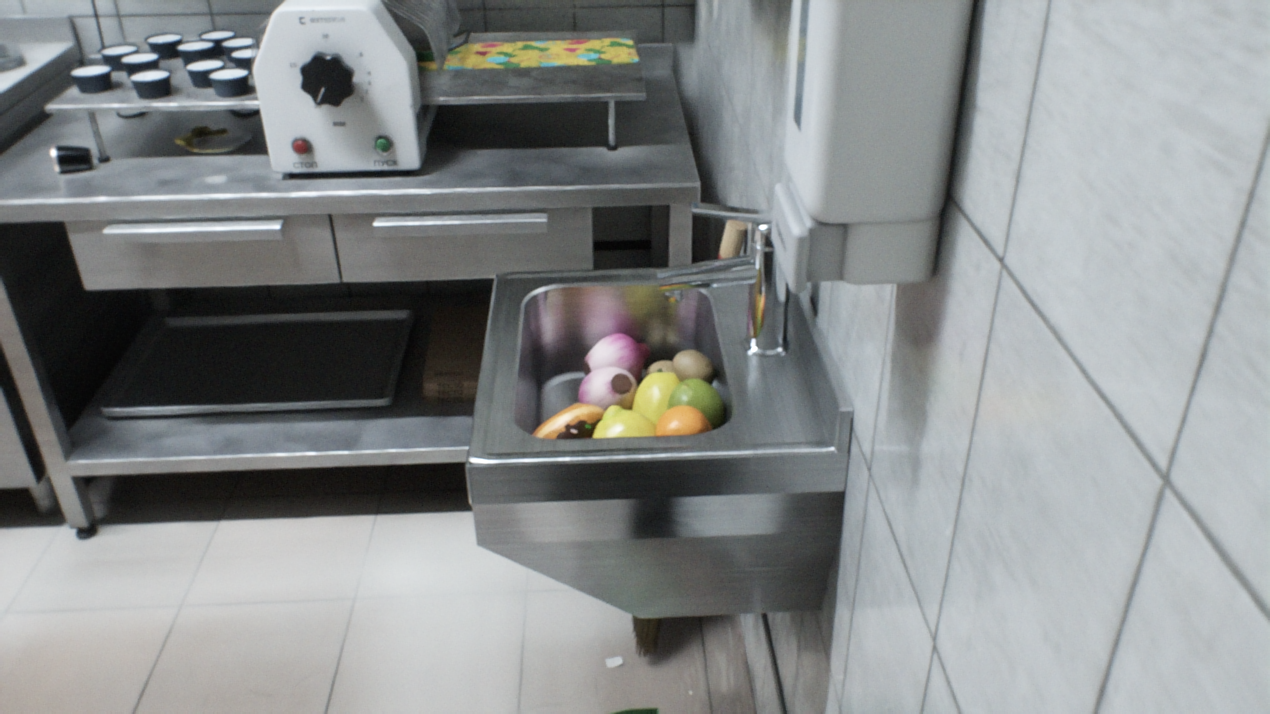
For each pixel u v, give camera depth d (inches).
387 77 71.51
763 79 57.46
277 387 91.98
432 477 94.79
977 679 26.67
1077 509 20.67
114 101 75.98
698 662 76.21
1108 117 18.91
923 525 30.83
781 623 57.26
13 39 92.89
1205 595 16.31
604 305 52.15
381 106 72.49
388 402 89.23
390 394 89.60
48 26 92.50
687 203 74.93
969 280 26.32
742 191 67.26
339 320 101.82
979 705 26.58
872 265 28.53
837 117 26.09
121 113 87.86
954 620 28.31
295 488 93.56
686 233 76.61
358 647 77.63
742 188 67.21
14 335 77.94
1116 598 19.19
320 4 69.62
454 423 88.11
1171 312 17.03
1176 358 16.92
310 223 74.63
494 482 39.73
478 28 95.42
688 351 46.81
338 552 86.41
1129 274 18.34
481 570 84.50
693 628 79.04
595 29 96.00
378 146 73.37
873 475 36.44
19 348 78.50
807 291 46.87
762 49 57.47
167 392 91.41
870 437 36.68
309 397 90.61
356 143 73.71
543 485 39.92
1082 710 20.73
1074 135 20.28
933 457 29.68
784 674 56.80
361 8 69.22
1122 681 19.07
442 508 91.10
